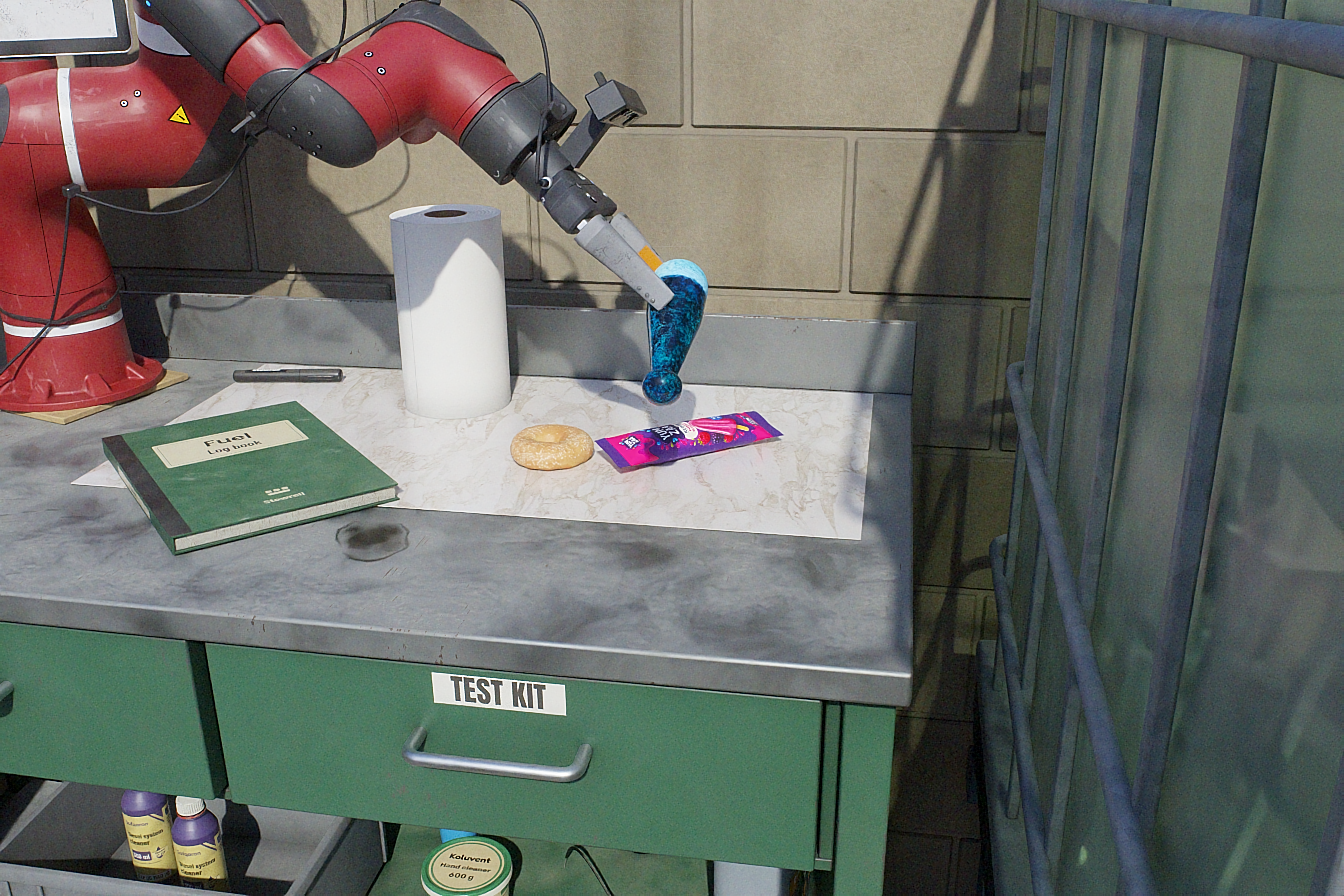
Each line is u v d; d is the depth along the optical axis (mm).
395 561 1073
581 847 1736
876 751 946
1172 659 609
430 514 1167
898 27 1414
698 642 940
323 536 1122
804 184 1497
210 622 992
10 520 1158
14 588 1027
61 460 1304
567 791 998
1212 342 552
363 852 1612
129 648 1027
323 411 1441
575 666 944
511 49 1502
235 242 1658
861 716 938
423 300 1366
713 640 943
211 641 999
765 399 1471
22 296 1411
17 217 1357
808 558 1075
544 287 1609
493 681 971
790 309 1556
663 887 1658
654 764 973
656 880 1671
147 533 1130
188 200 1648
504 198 1570
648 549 1093
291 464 1234
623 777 983
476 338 1389
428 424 1396
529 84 1132
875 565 1061
